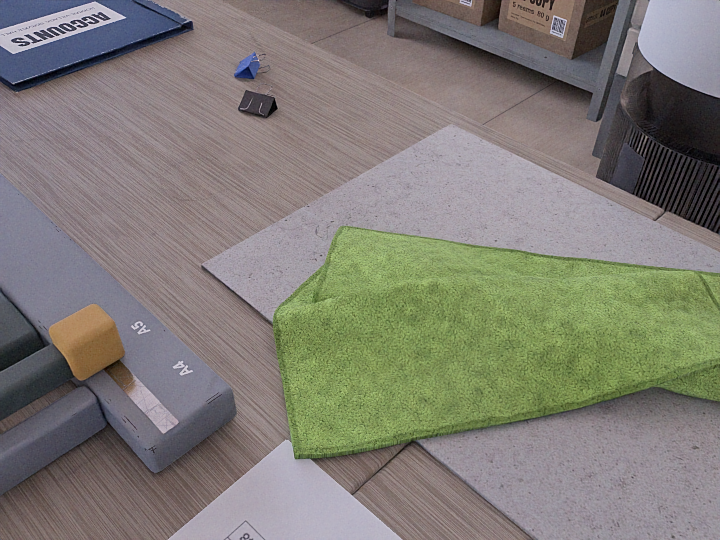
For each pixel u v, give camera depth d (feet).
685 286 1.503
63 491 1.199
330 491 1.194
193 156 1.977
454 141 2.041
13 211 1.616
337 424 1.289
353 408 1.312
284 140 2.049
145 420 1.191
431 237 1.709
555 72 7.090
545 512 1.172
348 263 1.566
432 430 1.272
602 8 7.048
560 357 1.342
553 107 7.242
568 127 6.946
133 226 1.738
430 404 1.308
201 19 2.684
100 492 1.198
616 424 1.306
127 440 1.225
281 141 2.045
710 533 1.151
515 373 1.328
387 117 2.158
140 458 1.219
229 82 2.310
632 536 1.144
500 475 1.222
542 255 1.644
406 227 1.736
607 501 1.189
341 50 8.174
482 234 1.720
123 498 1.190
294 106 2.199
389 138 2.067
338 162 1.967
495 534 1.152
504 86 7.571
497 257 1.628
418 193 1.845
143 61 2.411
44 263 1.485
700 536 1.147
